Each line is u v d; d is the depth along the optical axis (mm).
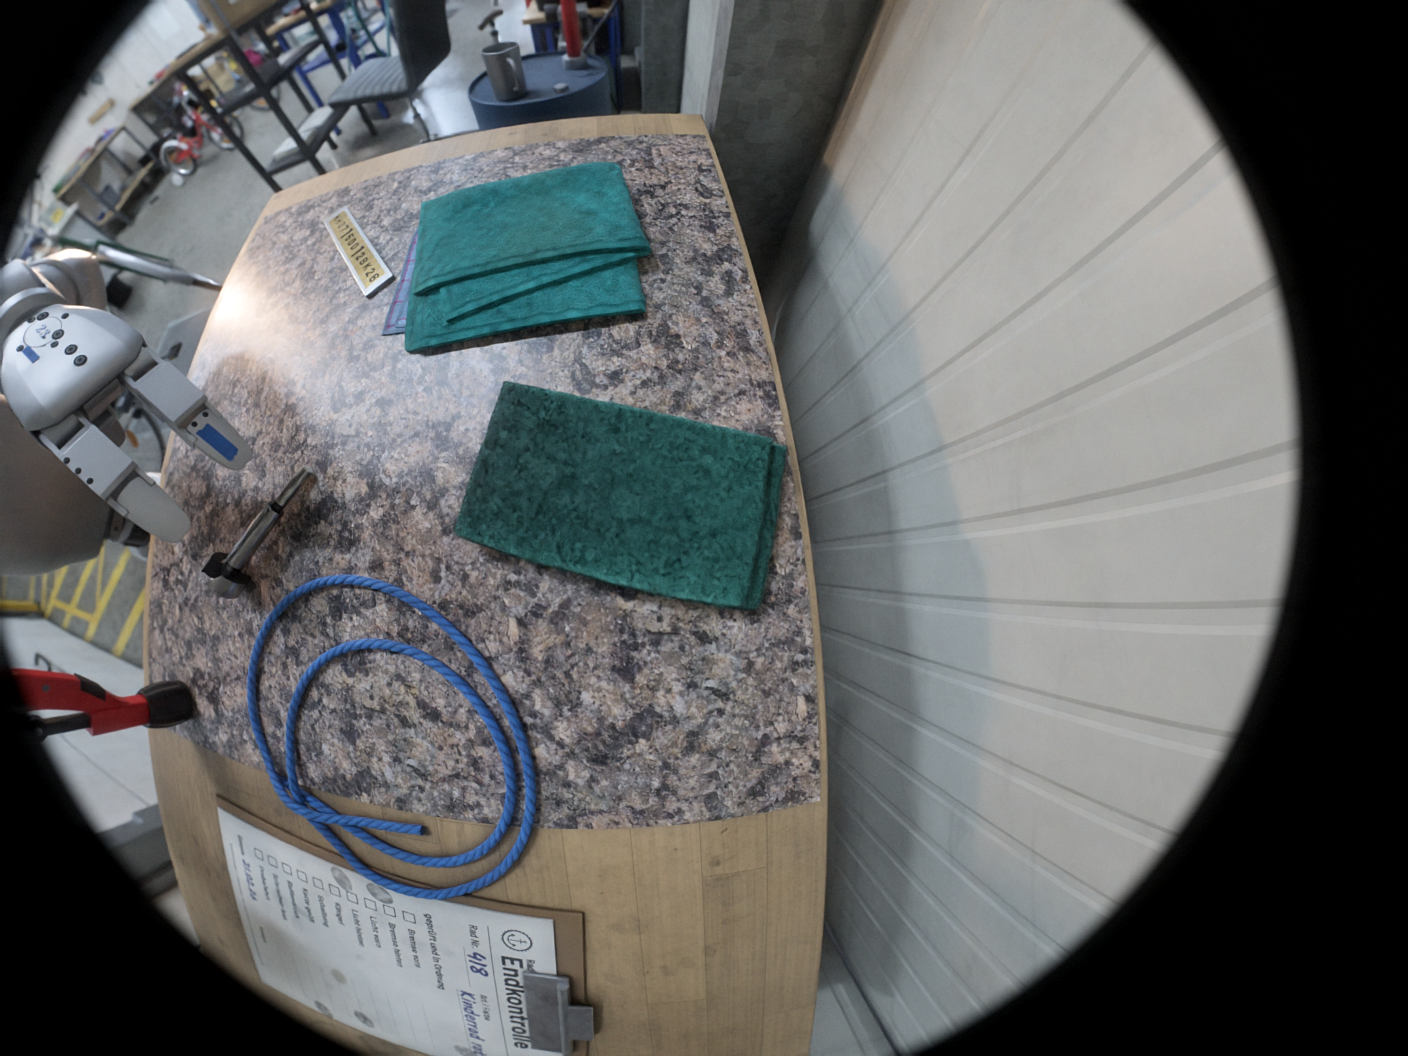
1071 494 146
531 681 191
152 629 183
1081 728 115
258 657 184
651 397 240
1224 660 51
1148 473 100
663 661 195
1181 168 56
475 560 211
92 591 909
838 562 435
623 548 197
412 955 122
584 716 185
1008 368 187
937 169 207
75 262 120
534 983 120
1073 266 128
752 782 172
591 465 210
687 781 174
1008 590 189
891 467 327
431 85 1949
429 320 250
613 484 207
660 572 193
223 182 1814
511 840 161
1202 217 55
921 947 159
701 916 145
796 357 525
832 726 421
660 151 320
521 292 252
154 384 125
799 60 260
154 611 188
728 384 243
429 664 186
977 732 193
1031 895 98
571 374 245
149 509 116
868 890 264
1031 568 172
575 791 172
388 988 107
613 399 240
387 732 178
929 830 211
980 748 187
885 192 275
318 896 130
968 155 177
